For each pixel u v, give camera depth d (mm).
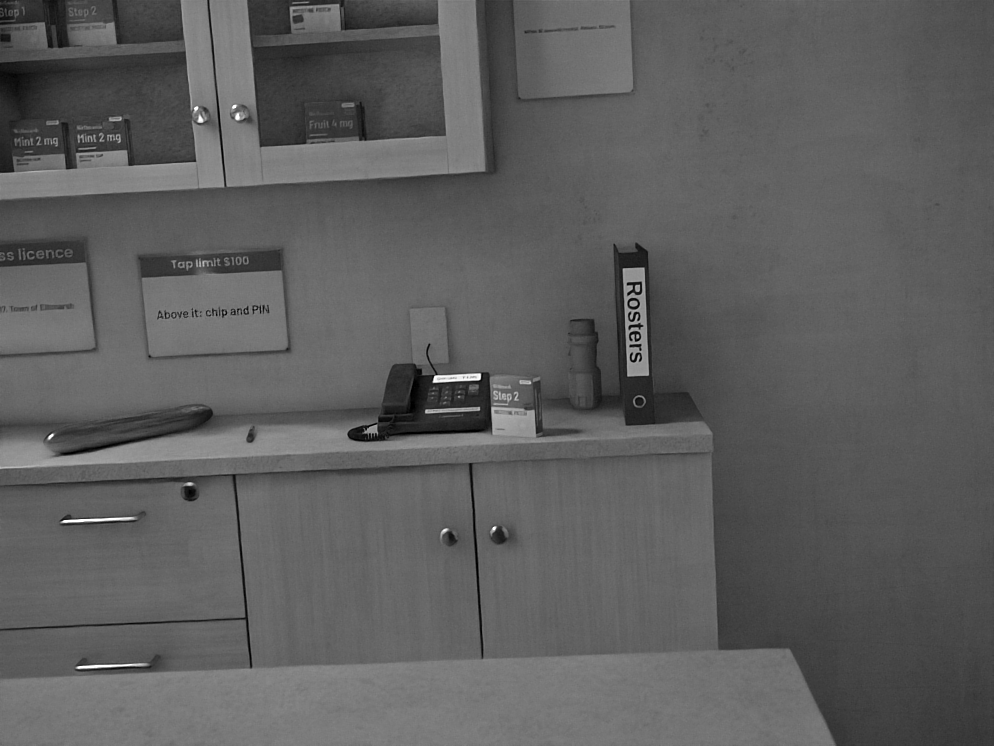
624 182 2447
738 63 2403
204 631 2225
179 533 2201
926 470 2501
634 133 2432
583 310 2487
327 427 2354
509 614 2194
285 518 2188
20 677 2254
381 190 2471
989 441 2487
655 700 1025
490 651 2205
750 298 2468
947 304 2452
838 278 2454
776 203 2439
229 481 2183
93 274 2524
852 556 2534
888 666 2564
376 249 2489
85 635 2237
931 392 2478
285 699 1072
